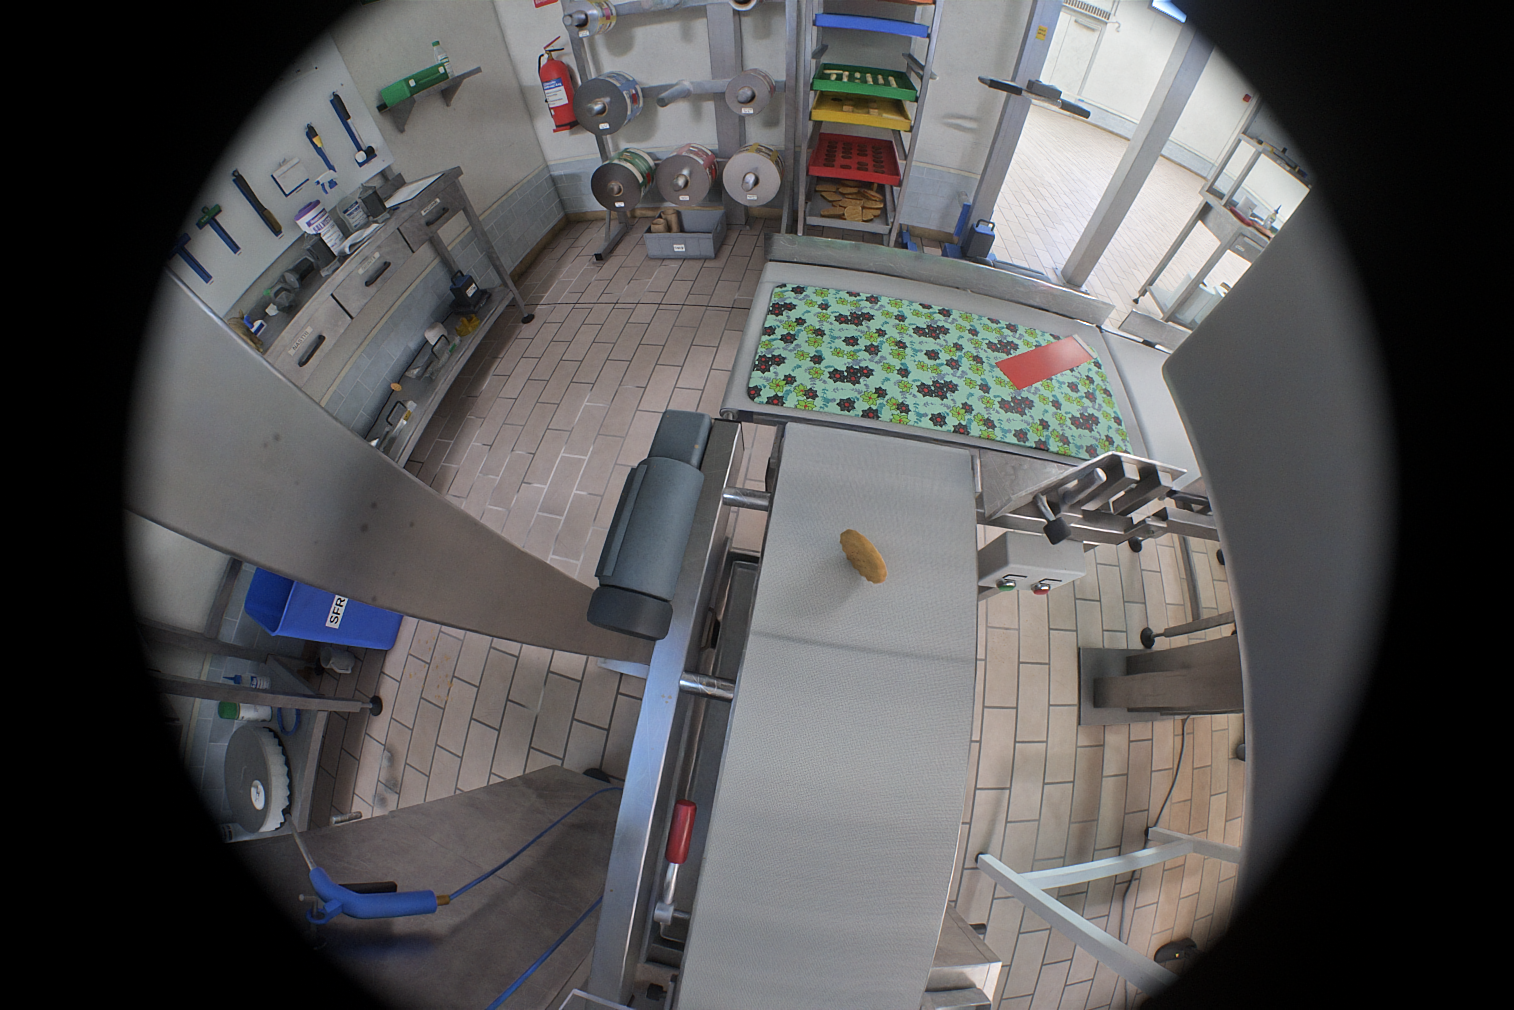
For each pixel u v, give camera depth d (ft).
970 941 1.093
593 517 4.449
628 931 0.703
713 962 0.657
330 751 3.021
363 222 3.064
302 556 0.642
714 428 1.388
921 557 1.150
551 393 5.323
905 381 1.463
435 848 1.108
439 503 1.119
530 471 4.750
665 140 6.015
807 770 0.903
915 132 3.844
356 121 2.525
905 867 0.768
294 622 2.378
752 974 0.640
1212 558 3.913
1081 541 1.510
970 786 3.089
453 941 0.664
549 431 5.019
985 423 1.374
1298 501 0.167
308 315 2.425
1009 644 3.692
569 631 2.099
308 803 2.140
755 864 0.791
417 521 1.031
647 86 4.664
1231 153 3.047
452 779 3.090
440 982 0.485
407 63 2.736
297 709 2.476
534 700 3.539
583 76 4.421
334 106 2.151
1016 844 2.759
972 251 4.840
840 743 0.931
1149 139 3.536
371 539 0.859
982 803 2.999
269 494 0.548
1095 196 9.421
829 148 5.311
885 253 1.692
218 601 2.203
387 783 2.965
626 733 3.427
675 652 1.062
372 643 3.377
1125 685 2.916
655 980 0.802
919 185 6.084
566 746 3.346
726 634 1.478
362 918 0.520
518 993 0.570
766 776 0.898
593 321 5.995
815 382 1.463
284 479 0.584
